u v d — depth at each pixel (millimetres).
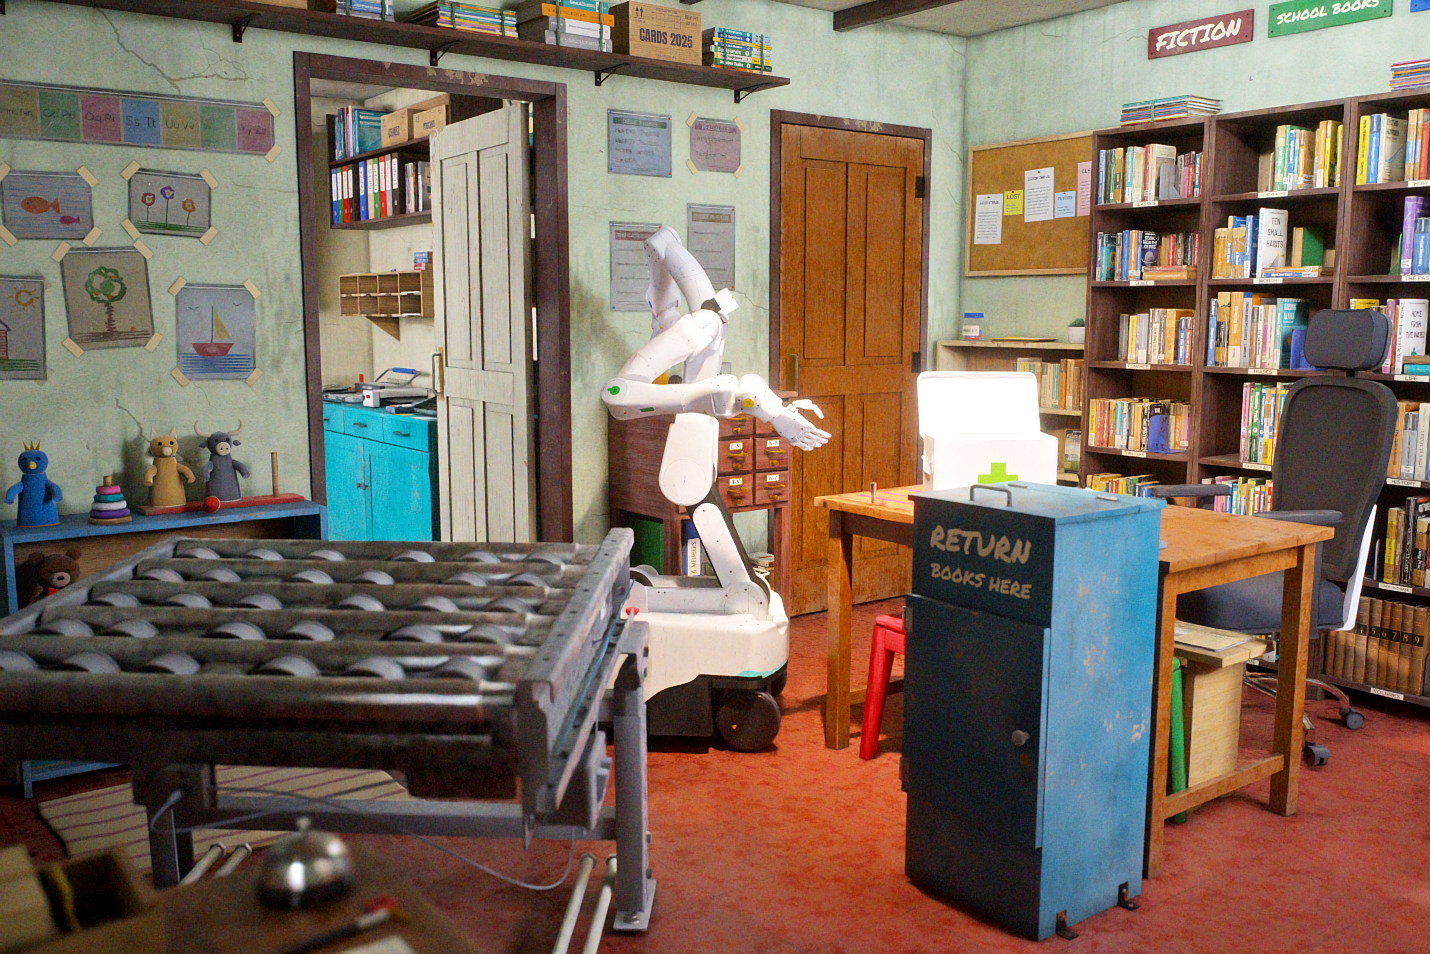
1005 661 2501
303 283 3810
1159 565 2665
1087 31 4900
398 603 2215
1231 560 2877
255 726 1825
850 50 5019
